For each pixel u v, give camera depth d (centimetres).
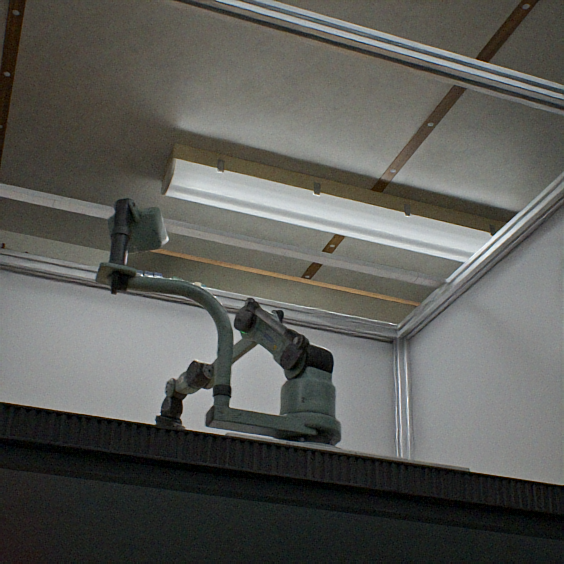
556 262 205.7
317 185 292.7
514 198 302.2
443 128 271.5
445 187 298.0
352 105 263.8
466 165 287.2
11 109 270.5
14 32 241.9
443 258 337.7
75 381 235.2
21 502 141.2
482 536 150.2
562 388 194.6
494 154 281.7
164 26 238.7
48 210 318.1
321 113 267.4
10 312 237.5
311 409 145.2
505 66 247.5
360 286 358.7
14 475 128.6
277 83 256.6
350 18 234.0
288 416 144.7
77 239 334.6
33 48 247.5
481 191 299.3
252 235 328.1
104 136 280.4
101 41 244.3
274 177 288.7
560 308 200.8
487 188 297.7
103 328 244.3
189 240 332.5
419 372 261.3
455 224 305.9
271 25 161.9
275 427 141.2
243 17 160.5
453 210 308.7
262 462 118.7
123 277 147.5
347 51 166.3
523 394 208.4
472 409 228.9
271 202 288.2
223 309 148.6
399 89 257.1
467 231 306.7
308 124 272.0
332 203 292.4
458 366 240.0
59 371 234.9
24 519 150.5
